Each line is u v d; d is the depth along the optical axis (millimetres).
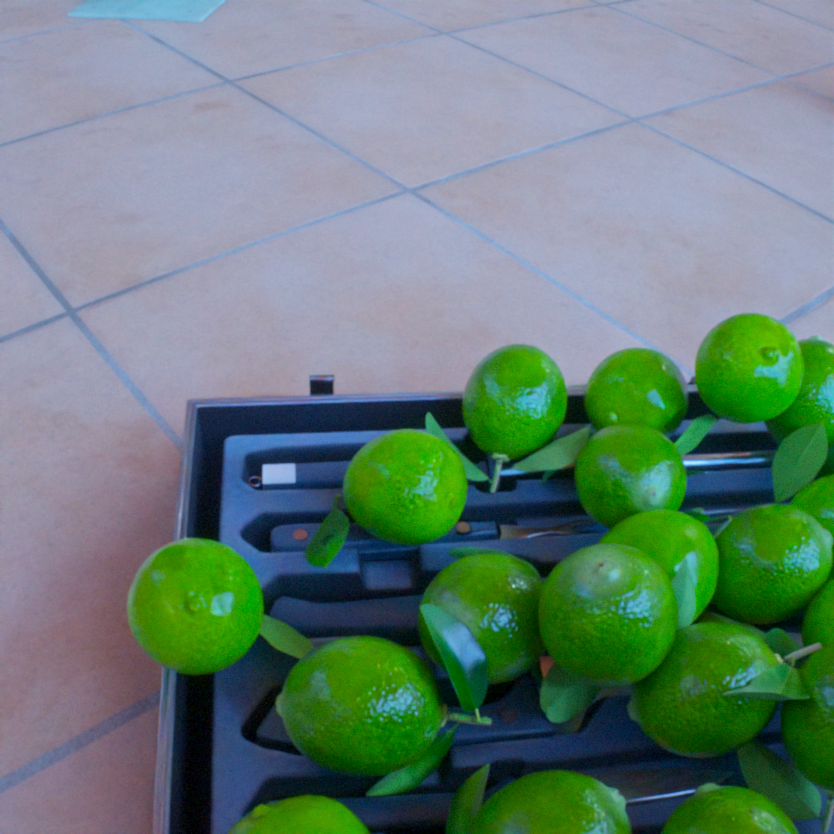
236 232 733
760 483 477
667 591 326
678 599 358
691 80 1073
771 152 928
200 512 481
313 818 278
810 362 446
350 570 421
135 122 888
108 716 409
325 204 774
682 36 1209
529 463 452
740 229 791
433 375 610
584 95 1002
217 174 808
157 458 538
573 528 461
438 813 337
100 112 906
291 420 498
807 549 373
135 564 478
